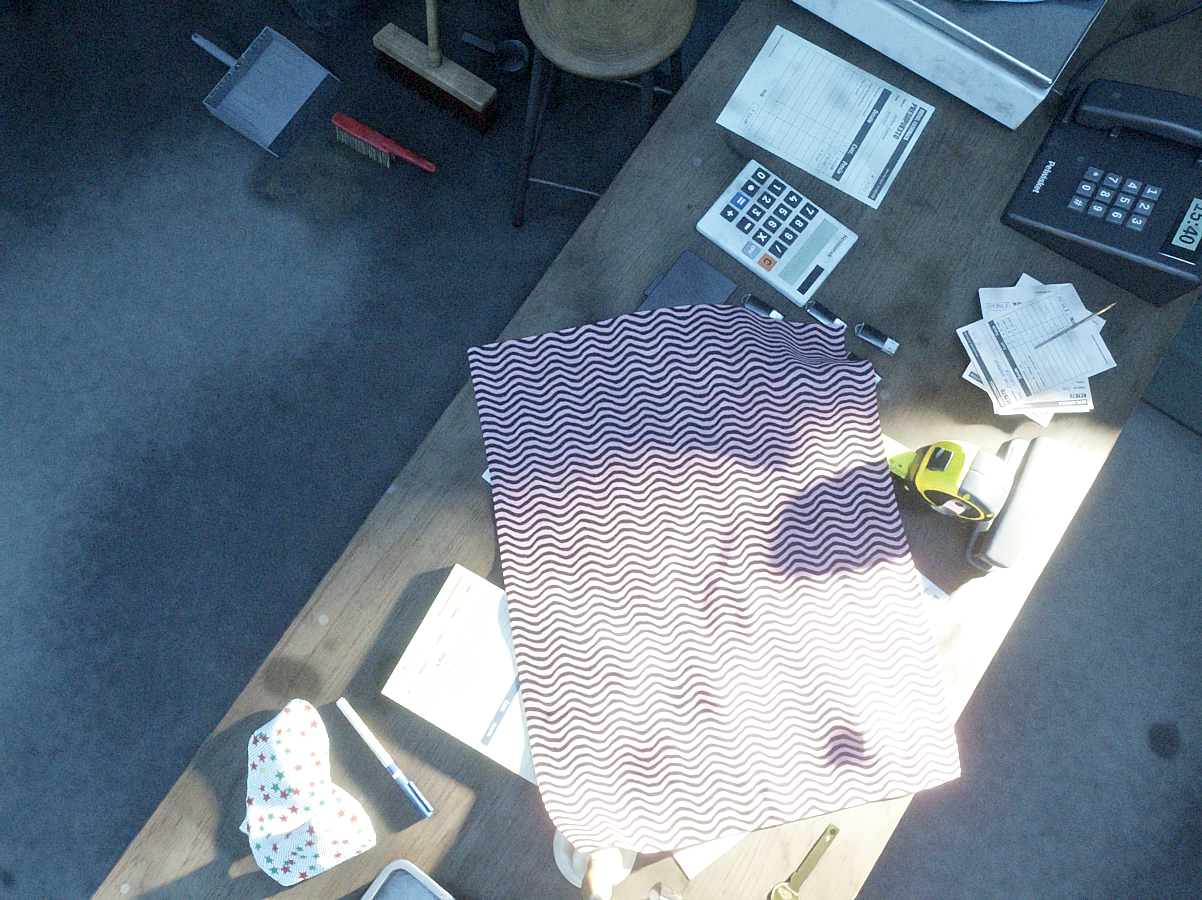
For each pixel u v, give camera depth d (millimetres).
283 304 1937
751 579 874
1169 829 1725
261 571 1823
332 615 875
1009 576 883
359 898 824
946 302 940
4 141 2014
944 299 941
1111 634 1798
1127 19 1007
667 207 961
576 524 891
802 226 939
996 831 1724
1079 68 995
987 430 912
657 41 1371
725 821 836
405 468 905
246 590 1815
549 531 890
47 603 1810
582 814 815
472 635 860
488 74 2048
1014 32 897
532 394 919
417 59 1927
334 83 2040
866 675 855
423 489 900
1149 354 929
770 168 970
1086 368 899
